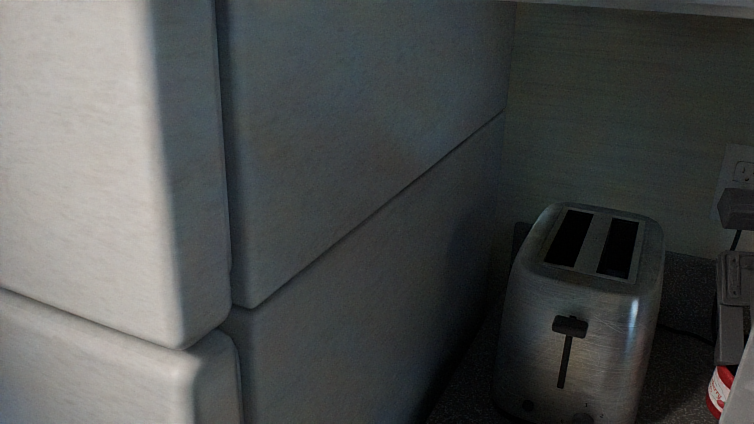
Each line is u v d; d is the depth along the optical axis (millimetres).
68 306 365
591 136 917
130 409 373
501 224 1027
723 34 799
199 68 304
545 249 706
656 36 835
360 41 454
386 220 567
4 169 347
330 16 409
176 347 338
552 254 746
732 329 556
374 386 621
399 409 713
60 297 365
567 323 617
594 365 642
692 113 847
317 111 417
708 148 853
